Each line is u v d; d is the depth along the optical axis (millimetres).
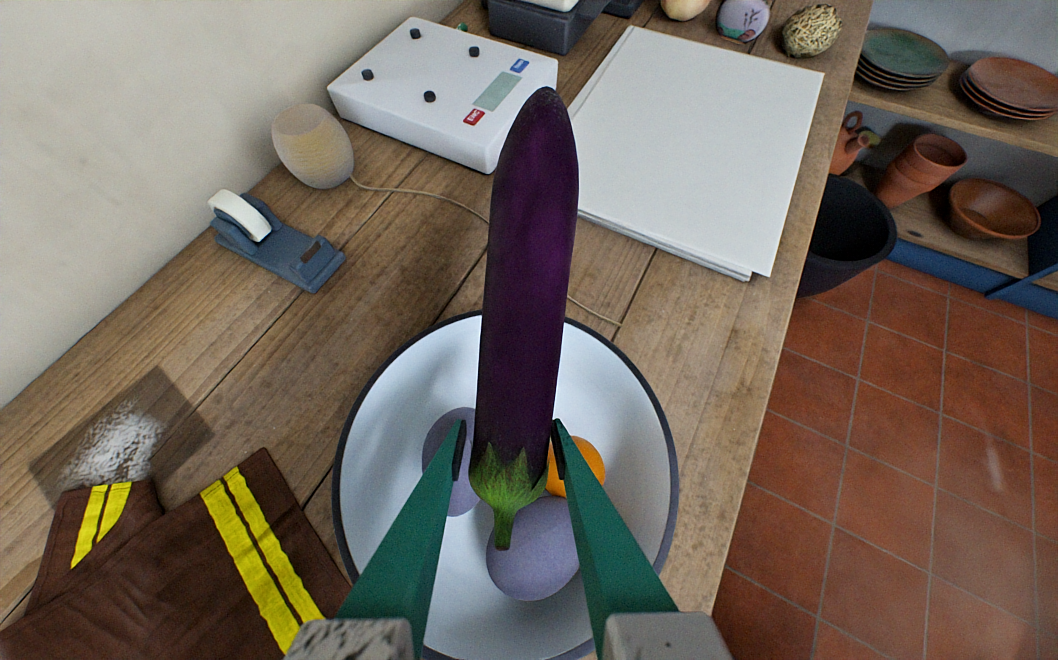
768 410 1238
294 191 463
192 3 349
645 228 415
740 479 315
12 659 259
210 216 442
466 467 263
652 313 383
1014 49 1112
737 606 1013
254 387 356
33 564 296
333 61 494
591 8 541
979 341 1332
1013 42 1103
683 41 568
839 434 1202
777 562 1055
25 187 308
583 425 326
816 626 992
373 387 277
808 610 1007
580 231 430
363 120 496
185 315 390
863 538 1077
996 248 1332
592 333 288
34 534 305
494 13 571
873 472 1152
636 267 408
